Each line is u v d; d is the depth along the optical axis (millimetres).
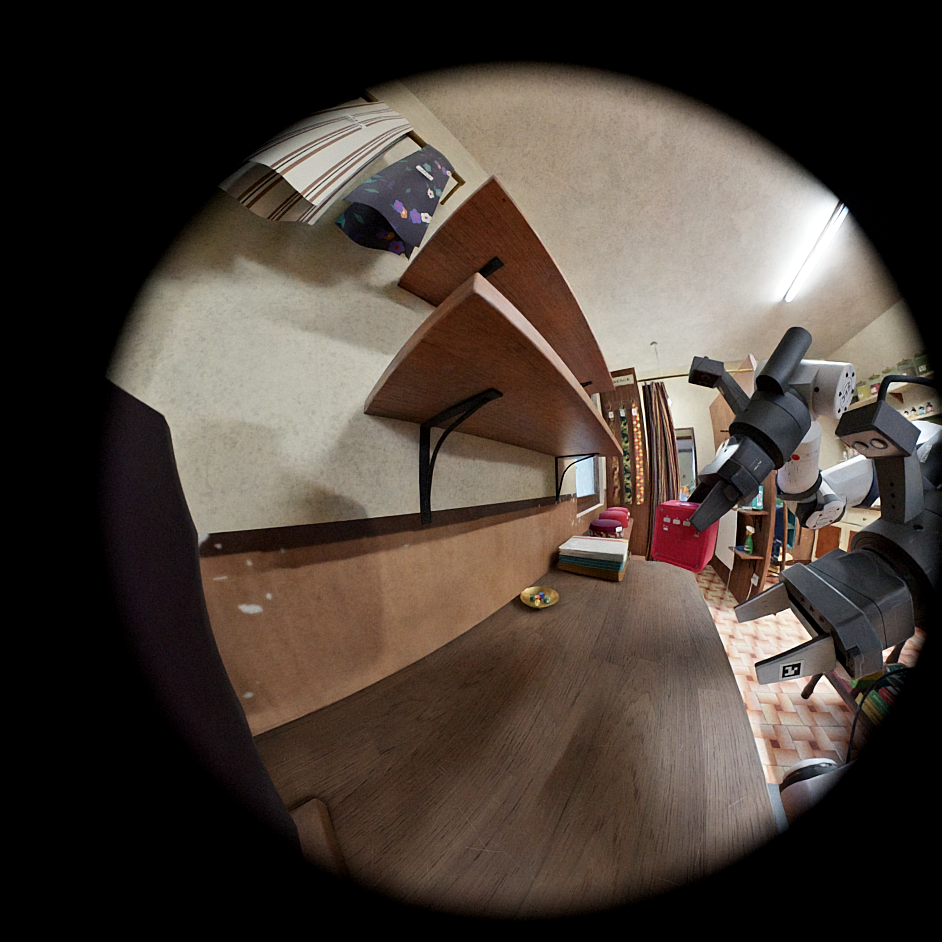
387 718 124
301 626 120
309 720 77
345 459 188
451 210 230
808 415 78
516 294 260
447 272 198
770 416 109
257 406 95
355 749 73
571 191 378
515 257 183
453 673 222
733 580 1194
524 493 519
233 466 80
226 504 75
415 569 264
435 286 221
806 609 51
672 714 114
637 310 1252
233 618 62
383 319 199
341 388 173
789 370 80
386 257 166
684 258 604
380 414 214
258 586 92
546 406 237
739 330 1000
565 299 268
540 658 261
